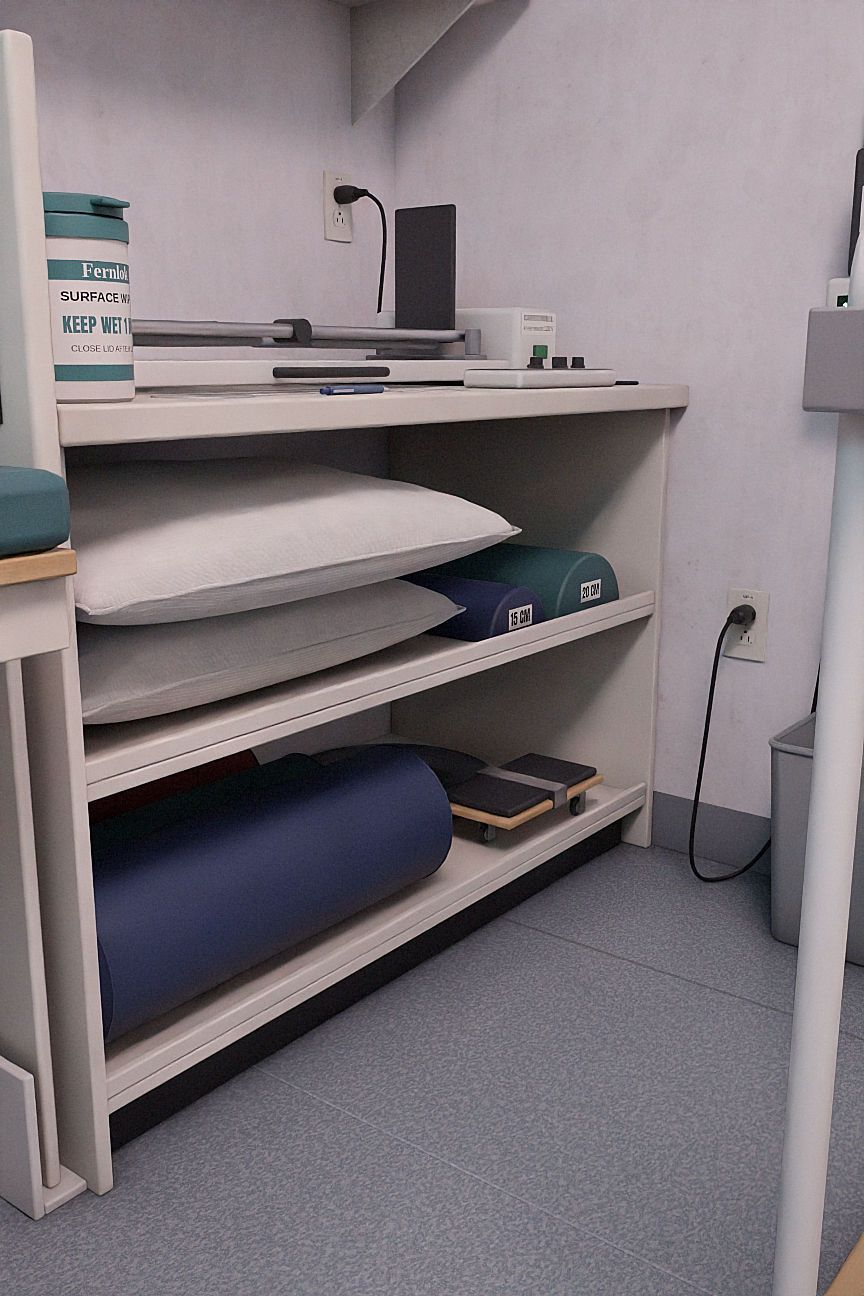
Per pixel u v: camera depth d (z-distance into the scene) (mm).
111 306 1113
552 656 2202
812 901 816
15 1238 1197
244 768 1915
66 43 1691
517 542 2205
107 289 1106
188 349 1936
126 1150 1330
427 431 2285
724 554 1991
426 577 1875
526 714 2261
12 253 909
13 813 1160
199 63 1874
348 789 1605
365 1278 1146
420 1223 1219
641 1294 1127
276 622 1447
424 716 2416
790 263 1840
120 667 1266
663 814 2145
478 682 2317
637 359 2024
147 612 1182
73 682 1138
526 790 1925
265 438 2095
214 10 1882
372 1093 1434
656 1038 1551
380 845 1590
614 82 1961
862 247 729
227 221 1962
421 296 1962
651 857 2115
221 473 1472
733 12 1826
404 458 2331
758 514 1942
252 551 1279
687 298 1951
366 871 1570
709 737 2067
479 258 2178
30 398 929
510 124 2091
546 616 1891
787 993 1662
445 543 1501
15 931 1196
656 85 1919
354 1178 1285
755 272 1876
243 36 1934
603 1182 1280
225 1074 1451
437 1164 1308
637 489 2037
